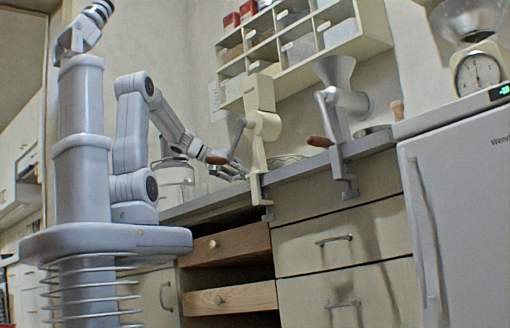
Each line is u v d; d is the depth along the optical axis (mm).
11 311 3268
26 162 4028
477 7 1285
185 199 2332
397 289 1266
